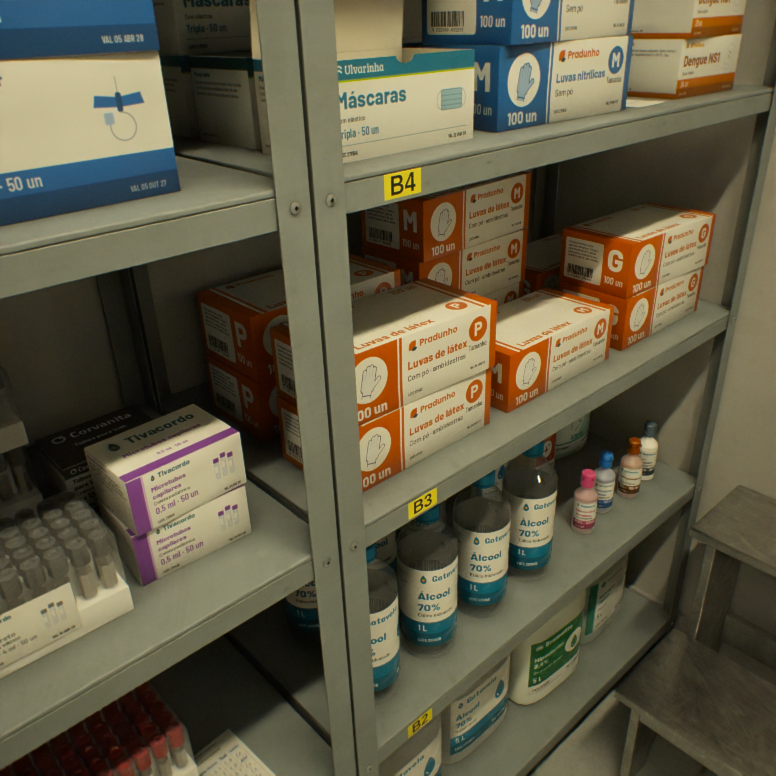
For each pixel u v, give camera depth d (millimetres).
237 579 700
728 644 1486
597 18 830
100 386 985
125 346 977
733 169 1244
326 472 699
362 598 803
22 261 454
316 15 534
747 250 1217
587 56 837
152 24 510
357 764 913
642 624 1584
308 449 672
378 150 675
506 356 934
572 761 1432
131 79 516
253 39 666
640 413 1551
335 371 664
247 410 927
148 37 511
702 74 1023
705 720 1220
